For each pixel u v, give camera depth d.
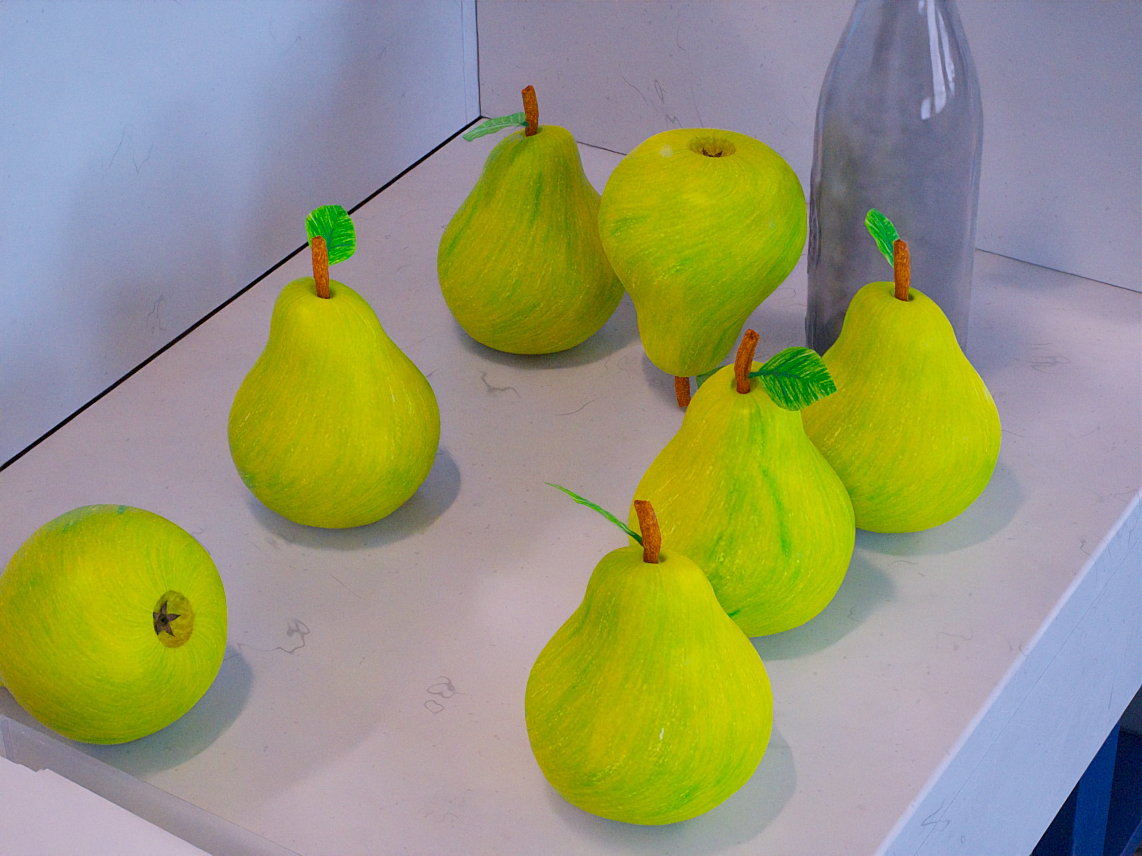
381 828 0.829
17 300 0.982
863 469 0.922
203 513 0.974
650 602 0.783
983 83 1.086
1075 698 0.992
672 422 1.021
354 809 0.837
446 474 0.993
